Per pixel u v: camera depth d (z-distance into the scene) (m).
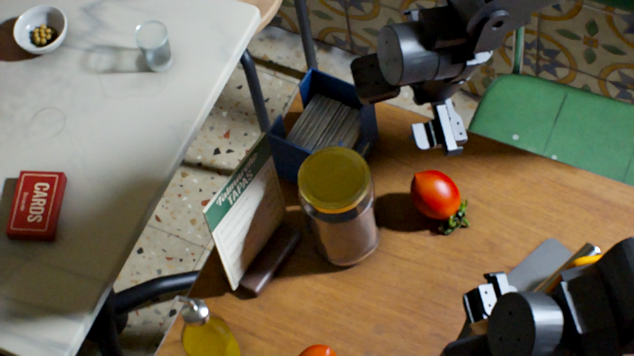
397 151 1.790
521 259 1.693
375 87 1.440
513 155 1.768
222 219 1.578
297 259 1.727
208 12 1.946
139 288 2.460
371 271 1.707
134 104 1.880
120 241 1.774
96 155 1.845
